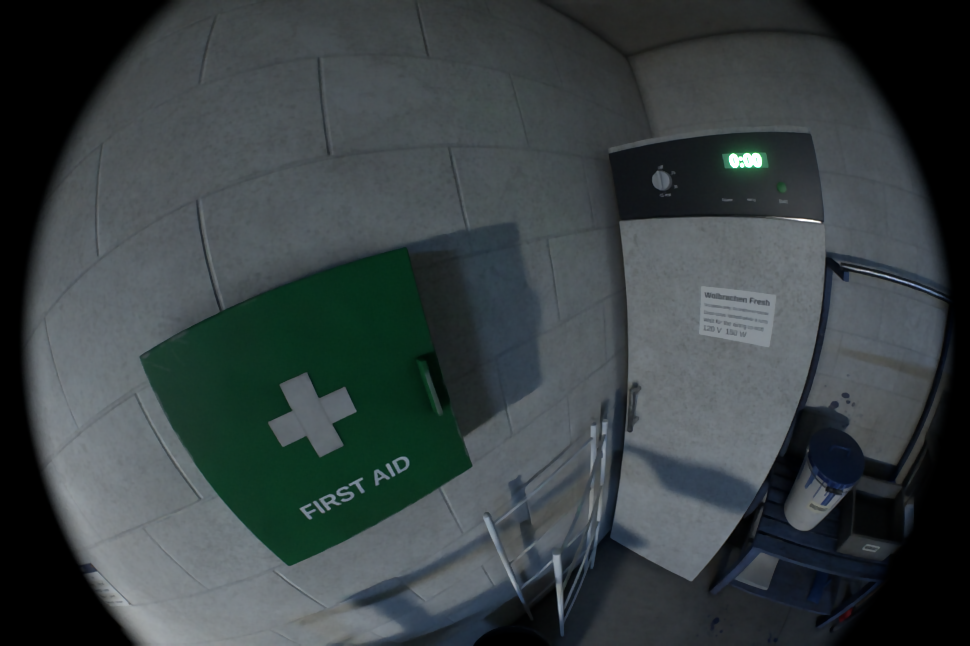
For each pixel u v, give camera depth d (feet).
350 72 0.913
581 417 2.606
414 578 1.701
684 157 1.525
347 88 0.939
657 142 1.671
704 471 2.246
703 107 2.128
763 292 1.415
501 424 1.947
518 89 1.534
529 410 2.103
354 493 1.002
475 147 1.448
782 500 1.981
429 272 1.439
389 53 0.985
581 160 2.036
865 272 0.855
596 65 2.030
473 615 2.313
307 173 0.968
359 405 0.979
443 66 1.188
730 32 1.055
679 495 2.592
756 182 1.162
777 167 0.971
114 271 0.425
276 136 0.823
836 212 1.254
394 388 1.058
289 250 1.003
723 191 1.406
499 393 1.882
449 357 1.601
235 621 0.736
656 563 3.182
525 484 2.267
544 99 1.689
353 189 1.117
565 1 1.407
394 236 1.289
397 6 0.865
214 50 0.377
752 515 3.150
